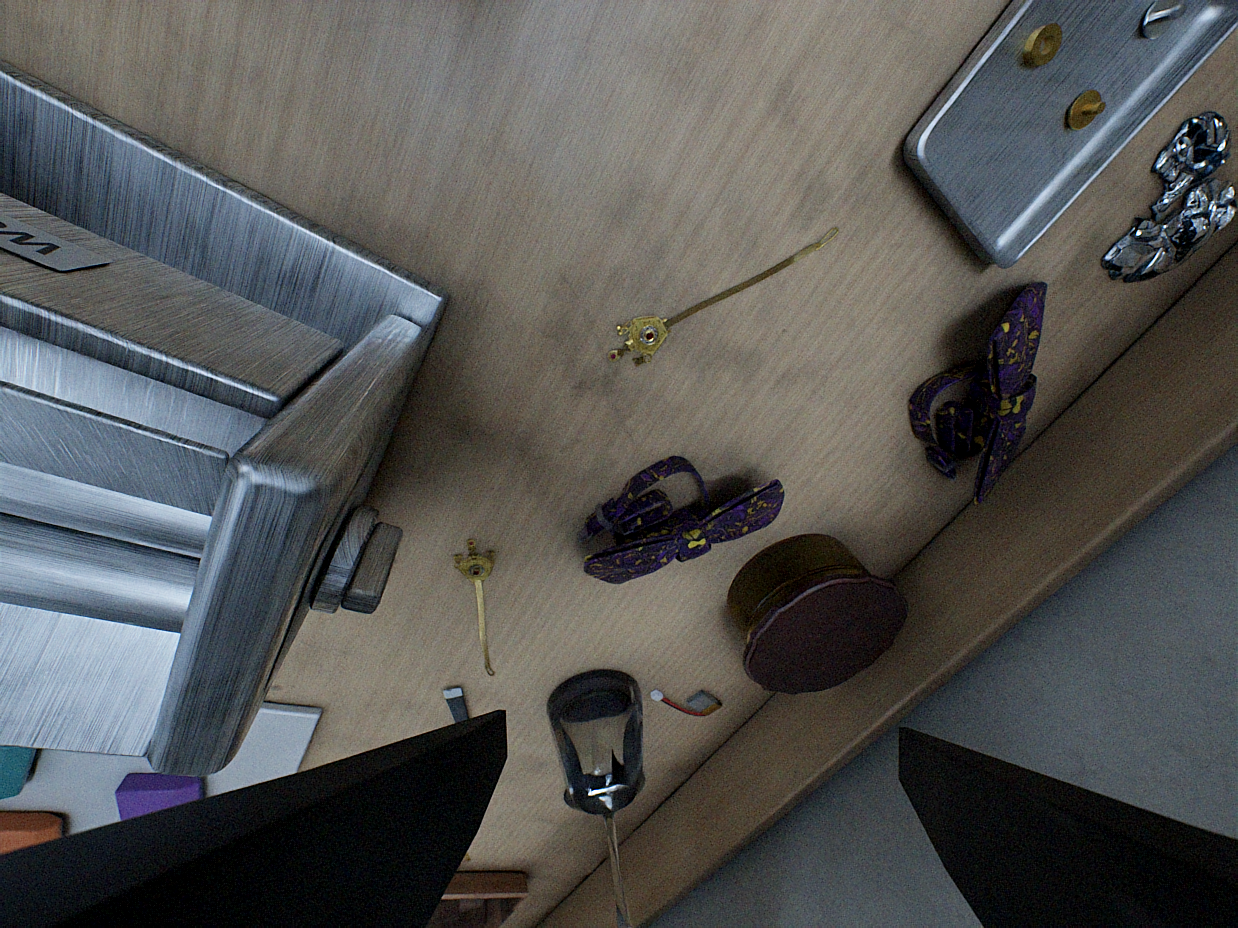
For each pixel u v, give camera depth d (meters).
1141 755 0.240
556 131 0.180
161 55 0.150
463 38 0.162
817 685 0.326
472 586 0.287
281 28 0.152
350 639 0.289
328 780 0.056
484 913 0.487
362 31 0.156
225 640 0.105
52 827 0.299
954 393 0.284
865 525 0.328
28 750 0.264
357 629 0.286
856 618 0.294
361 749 0.344
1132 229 0.249
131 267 0.118
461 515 0.259
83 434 0.085
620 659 0.350
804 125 0.196
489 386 0.226
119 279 0.111
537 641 0.323
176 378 0.101
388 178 0.177
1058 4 0.188
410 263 0.193
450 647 0.309
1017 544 0.302
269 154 0.167
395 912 0.061
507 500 0.260
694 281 0.219
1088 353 0.288
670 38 0.173
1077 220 0.242
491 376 0.223
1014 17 0.178
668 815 0.466
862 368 0.262
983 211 0.225
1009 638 0.305
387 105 0.167
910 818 0.314
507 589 0.293
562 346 0.223
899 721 0.341
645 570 0.274
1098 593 0.277
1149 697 0.245
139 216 0.159
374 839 0.058
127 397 0.186
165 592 0.118
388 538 0.156
